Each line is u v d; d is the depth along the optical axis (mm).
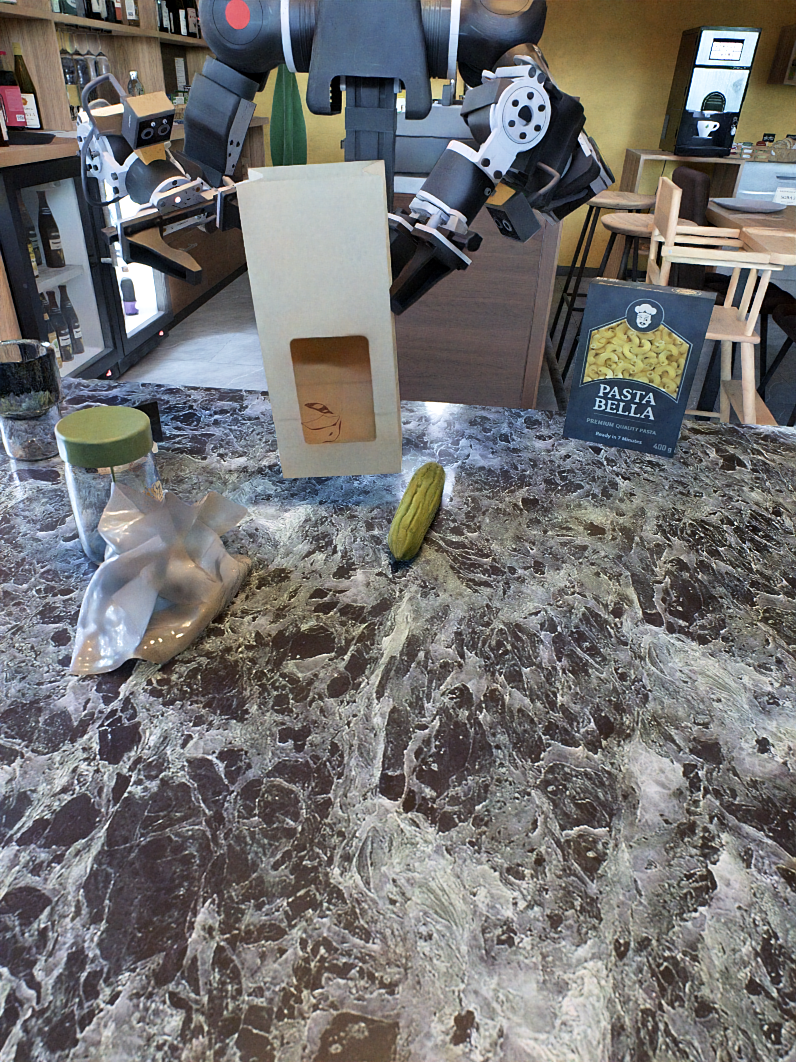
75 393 954
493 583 625
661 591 625
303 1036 323
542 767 457
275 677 516
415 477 713
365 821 418
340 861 396
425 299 2109
